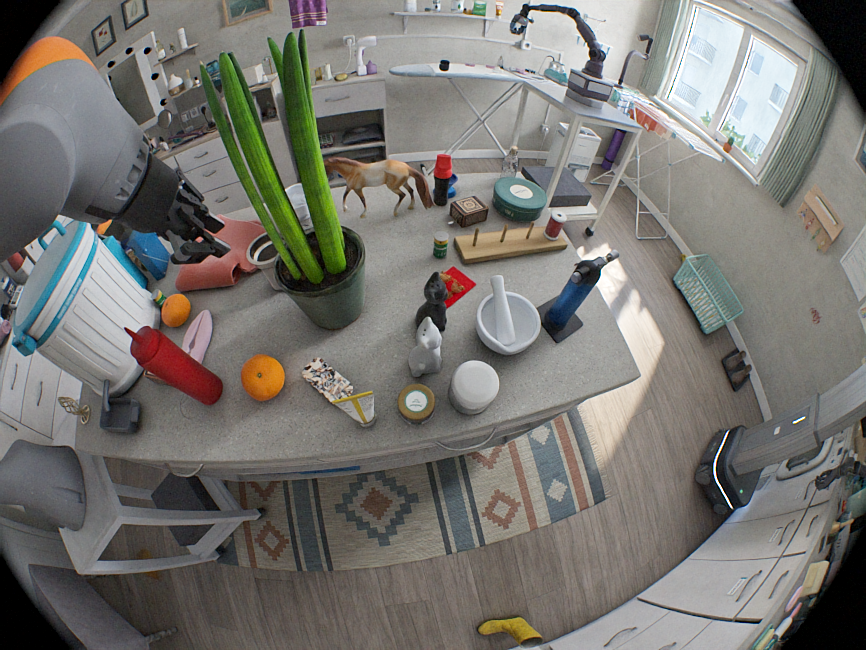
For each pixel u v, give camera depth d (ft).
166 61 3.015
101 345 0.999
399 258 1.828
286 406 1.330
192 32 2.891
